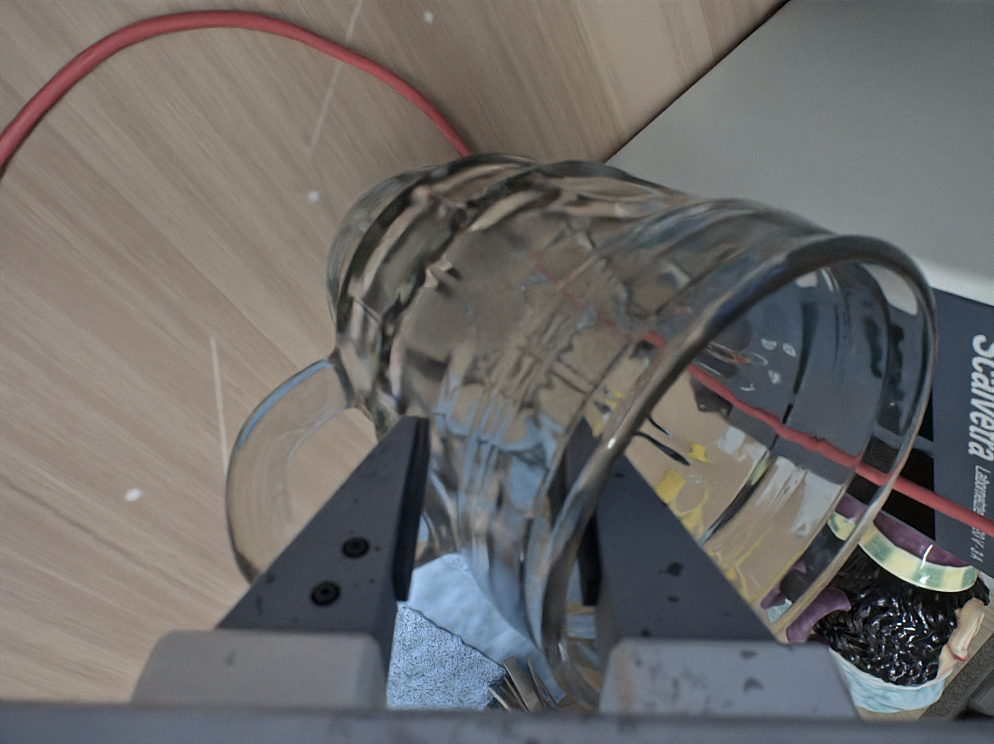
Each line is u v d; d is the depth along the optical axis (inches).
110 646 8.60
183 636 2.81
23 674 8.13
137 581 8.41
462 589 11.53
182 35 6.26
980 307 5.41
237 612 3.02
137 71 6.20
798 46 8.72
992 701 31.64
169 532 8.36
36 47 5.75
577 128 9.01
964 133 6.44
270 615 3.01
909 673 16.28
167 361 7.46
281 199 7.37
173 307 7.25
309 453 8.95
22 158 6.02
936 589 15.62
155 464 7.89
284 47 6.75
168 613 8.85
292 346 8.17
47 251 6.42
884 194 6.41
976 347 5.71
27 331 6.62
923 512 8.42
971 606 15.81
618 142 9.47
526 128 8.60
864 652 16.55
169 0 6.10
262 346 7.97
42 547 7.60
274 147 7.10
